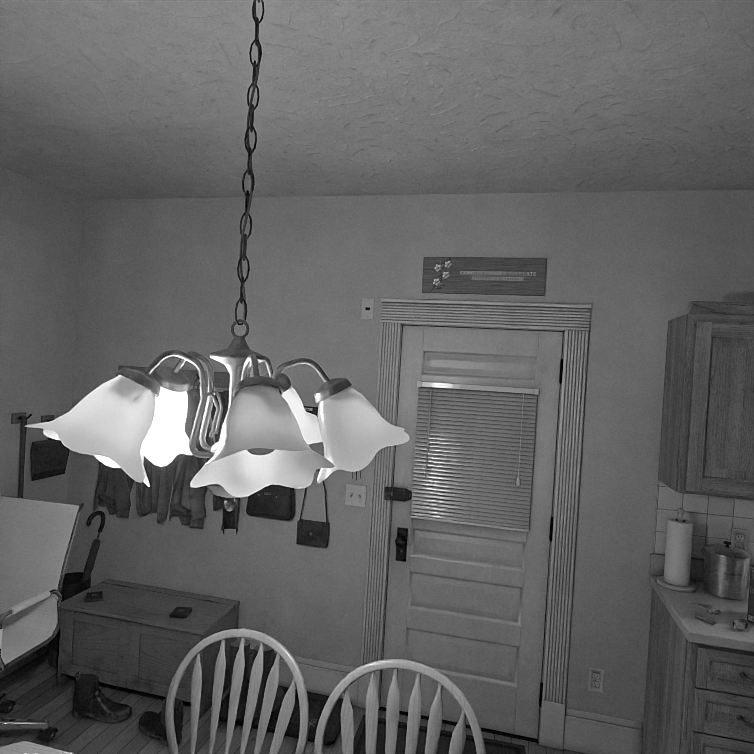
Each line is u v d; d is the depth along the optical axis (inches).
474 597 115.01
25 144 102.23
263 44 65.32
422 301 116.25
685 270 105.79
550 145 88.96
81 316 137.51
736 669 82.33
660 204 106.86
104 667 117.95
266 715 70.36
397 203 118.94
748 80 66.85
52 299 130.32
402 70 69.21
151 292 132.91
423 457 116.45
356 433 34.94
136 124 90.34
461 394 114.80
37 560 107.32
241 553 127.17
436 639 116.85
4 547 109.41
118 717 110.10
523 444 111.81
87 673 118.63
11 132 96.87
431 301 115.80
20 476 122.19
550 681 110.59
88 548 136.79
